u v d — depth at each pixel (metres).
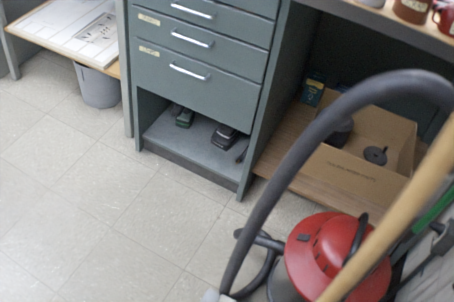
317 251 1.007
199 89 1.250
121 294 1.263
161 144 1.602
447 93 0.425
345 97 0.510
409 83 0.445
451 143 0.261
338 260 0.952
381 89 0.470
